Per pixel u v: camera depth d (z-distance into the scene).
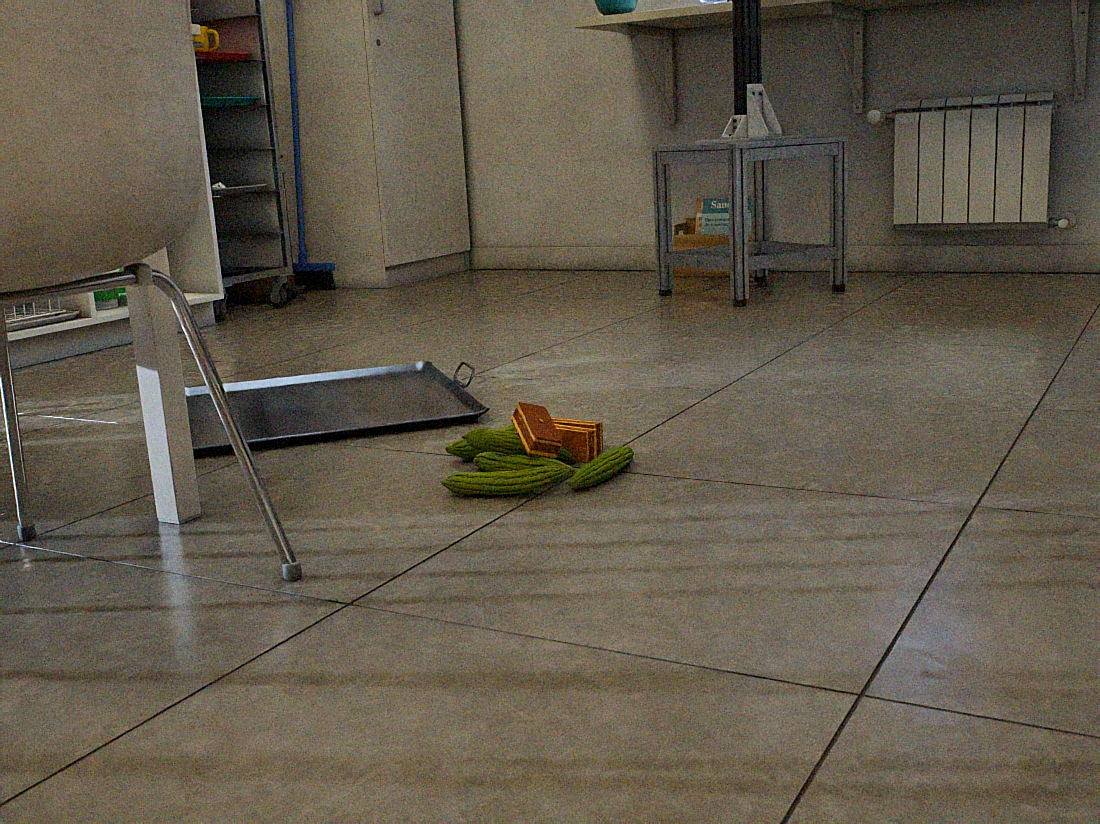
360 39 4.223
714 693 1.112
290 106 4.443
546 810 0.934
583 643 1.238
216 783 1.002
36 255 1.133
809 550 1.470
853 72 3.974
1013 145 3.701
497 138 4.725
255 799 0.974
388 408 2.375
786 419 2.127
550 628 1.280
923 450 1.882
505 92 4.660
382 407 2.387
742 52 3.570
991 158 3.740
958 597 1.301
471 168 4.816
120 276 1.336
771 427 2.077
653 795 0.947
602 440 1.987
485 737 1.054
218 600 1.414
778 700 1.091
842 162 3.615
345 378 2.697
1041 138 3.657
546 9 4.493
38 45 1.076
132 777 1.019
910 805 0.913
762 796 0.937
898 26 3.900
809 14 3.972
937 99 3.800
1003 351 2.623
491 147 4.748
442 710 1.108
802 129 4.131
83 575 1.526
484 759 1.016
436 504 1.742
